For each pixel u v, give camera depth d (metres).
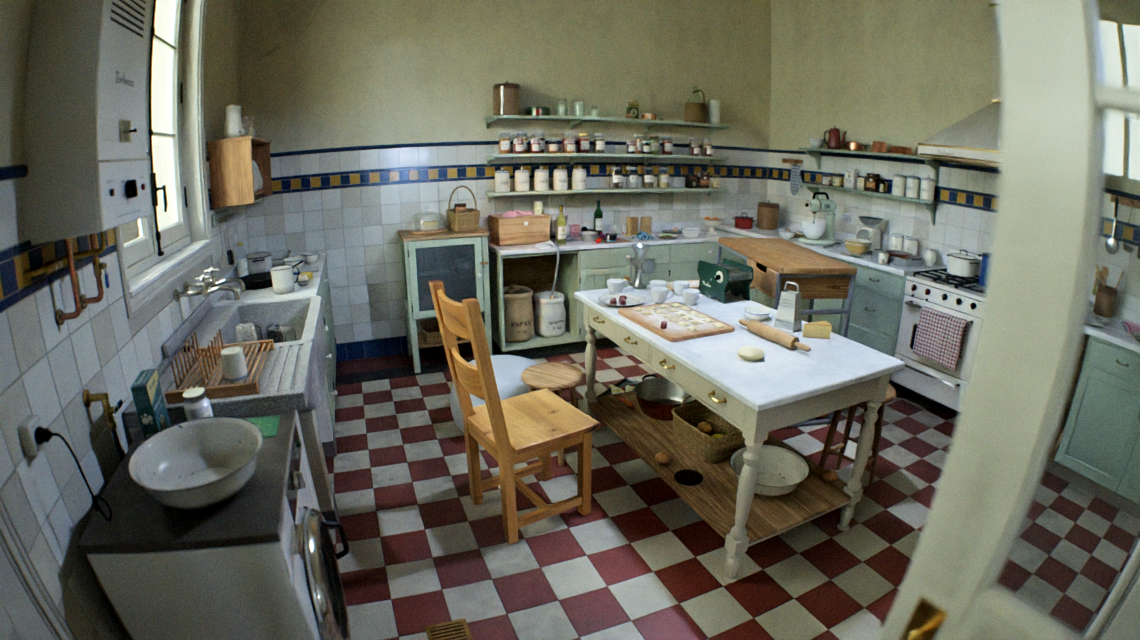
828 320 3.989
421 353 4.356
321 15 3.399
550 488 2.604
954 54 3.154
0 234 0.694
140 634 0.867
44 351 0.884
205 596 0.923
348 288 4.033
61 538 0.794
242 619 0.970
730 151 5.058
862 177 4.211
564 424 2.262
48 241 0.862
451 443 3.001
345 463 2.735
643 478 2.689
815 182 4.729
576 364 4.171
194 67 2.241
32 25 0.685
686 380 2.104
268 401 1.491
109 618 0.893
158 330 1.722
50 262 0.888
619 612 1.820
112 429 1.118
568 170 4.487
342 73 3.591
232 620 0.961
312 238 3.823
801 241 4.232
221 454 1.180
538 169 4.205
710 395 1.962
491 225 4.255
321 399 2.099
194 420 1.175
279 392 1.517
